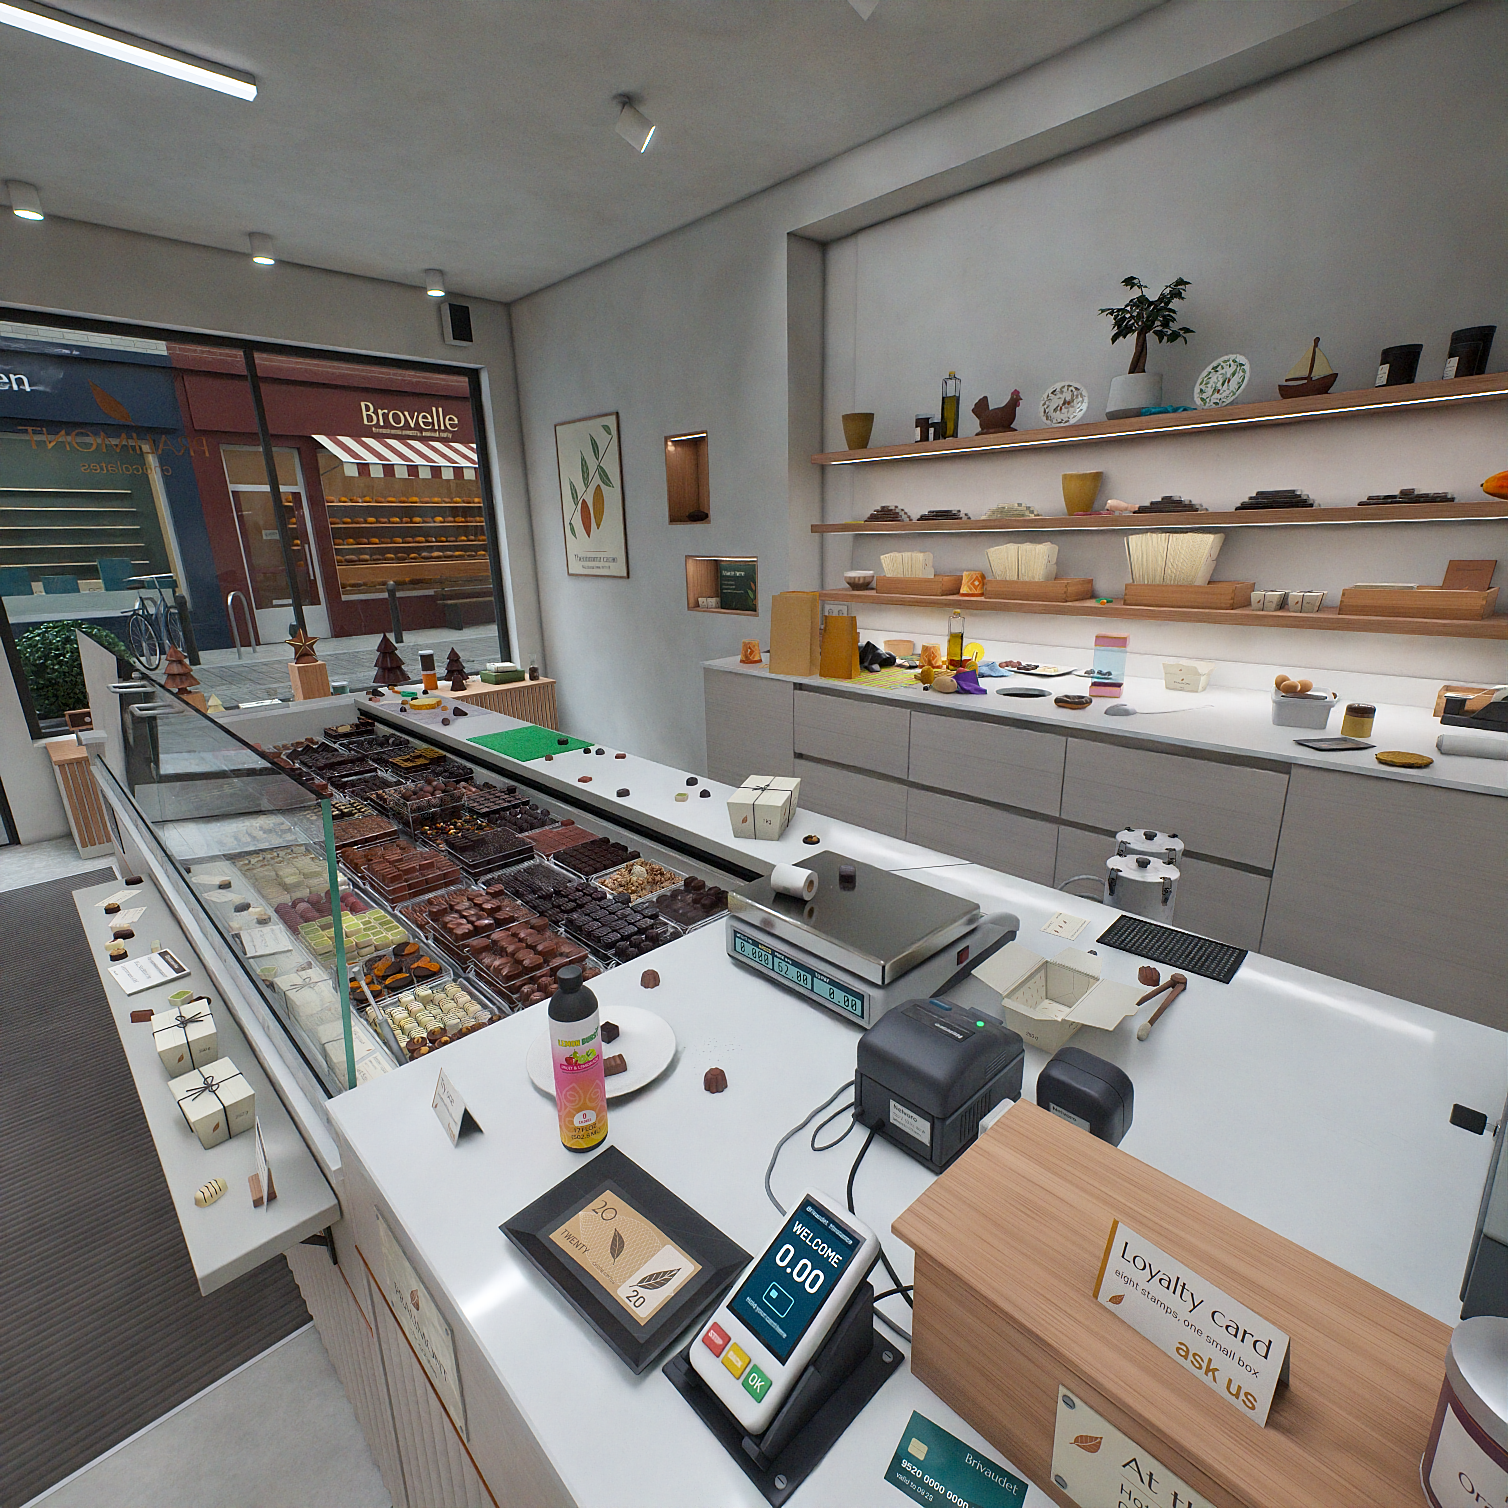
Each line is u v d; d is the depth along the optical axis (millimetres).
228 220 3970
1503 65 2194
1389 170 2382
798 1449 594
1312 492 2657
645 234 4221
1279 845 2180
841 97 2938
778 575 4148
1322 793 2084
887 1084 858
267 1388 1529
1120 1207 637
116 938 1752
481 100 2905
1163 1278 535
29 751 4209
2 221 3811
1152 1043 1038
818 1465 588
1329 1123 901
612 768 2280
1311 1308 557
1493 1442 412
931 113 3071
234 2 2382
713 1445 602
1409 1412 496
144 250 4153
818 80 2823
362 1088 993
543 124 3077
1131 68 2582
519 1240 758
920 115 3084
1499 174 2234
